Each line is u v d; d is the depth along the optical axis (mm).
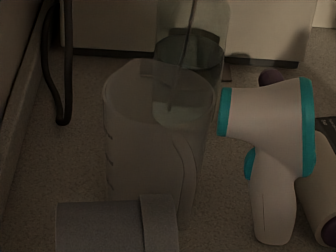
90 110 640
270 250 507
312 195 513
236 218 533
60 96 655
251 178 474
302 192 527
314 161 452
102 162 578
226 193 557
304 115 418
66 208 423
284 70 731
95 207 425
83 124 620
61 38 702
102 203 432
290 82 439
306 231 527
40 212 521
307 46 715
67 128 613
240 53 715
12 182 547
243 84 700
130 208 424
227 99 435
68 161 575
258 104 430
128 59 723
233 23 693
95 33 698
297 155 440
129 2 676
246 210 542
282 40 706
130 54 719
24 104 584
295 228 529
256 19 690
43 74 649
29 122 616
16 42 609
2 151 517
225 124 435
